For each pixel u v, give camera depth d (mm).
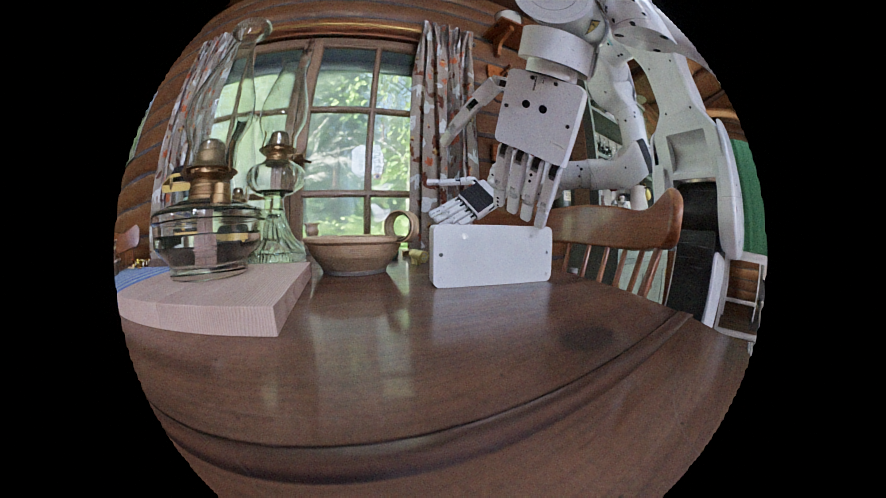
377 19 795
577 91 176
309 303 212
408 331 163
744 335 598
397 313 198
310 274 330
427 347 140
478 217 618
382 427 73
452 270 289
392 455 60
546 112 205
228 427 51
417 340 149
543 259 318
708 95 1176
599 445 54
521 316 189
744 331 866
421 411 83
